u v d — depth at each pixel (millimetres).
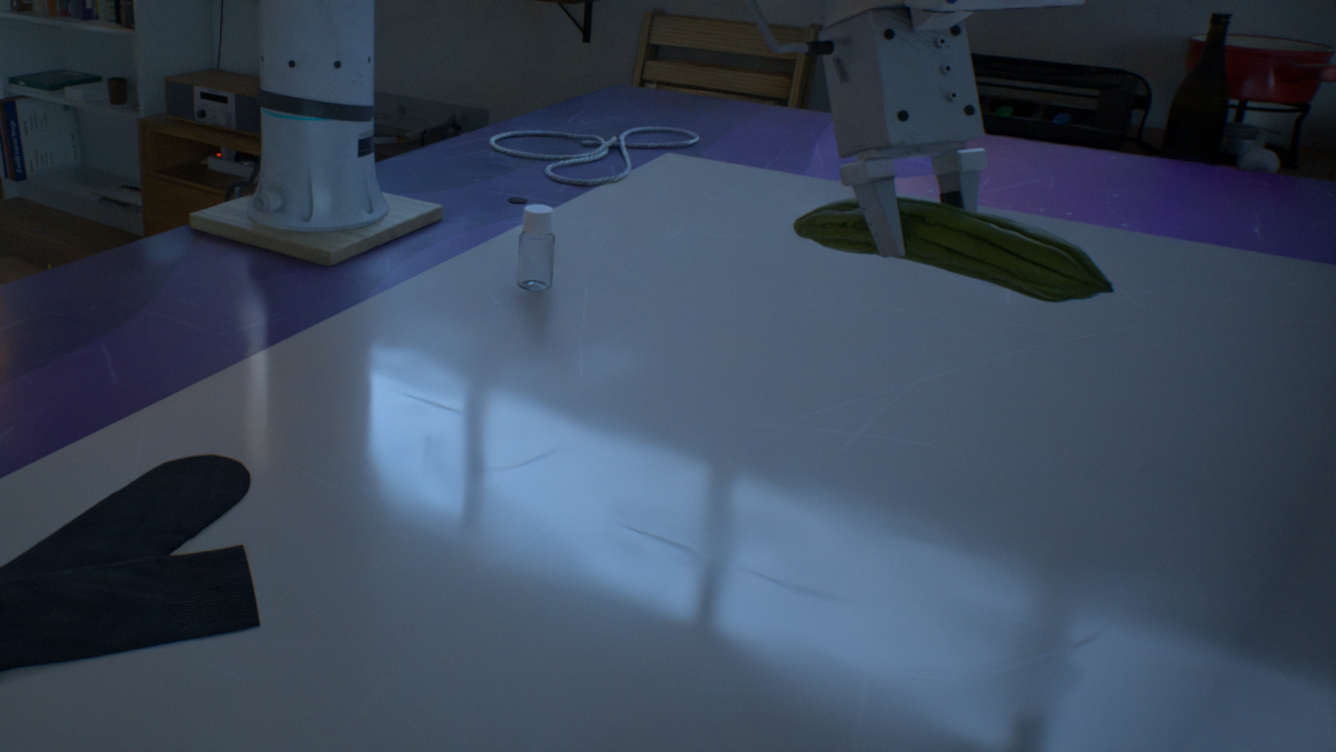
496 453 741
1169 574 628
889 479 721
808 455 749
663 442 761
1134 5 2184
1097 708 523
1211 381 878
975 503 695
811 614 586
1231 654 563
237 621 566
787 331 955
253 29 3691
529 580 608
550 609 584
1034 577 622
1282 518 687
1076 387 861
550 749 490
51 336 912
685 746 494
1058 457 754
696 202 1333
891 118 563
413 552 631
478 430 771
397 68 3354
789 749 494
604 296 1025
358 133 1151
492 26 3111
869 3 573
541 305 1000
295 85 1115
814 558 634
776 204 1333
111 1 3869
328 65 1110
